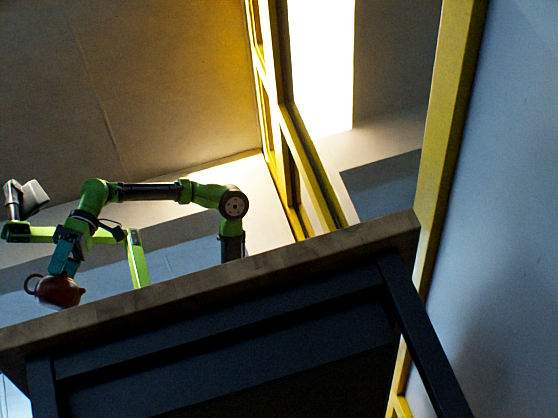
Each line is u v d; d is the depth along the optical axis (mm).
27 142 3137
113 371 1127
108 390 1110
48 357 1102
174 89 3155
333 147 4017
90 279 4795
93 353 1110
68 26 2725
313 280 1177
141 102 3157
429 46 3591
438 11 3414
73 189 3472
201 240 4814
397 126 4036
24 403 5974
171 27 2881
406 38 3499
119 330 1123
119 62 2942
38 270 3439
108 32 2806
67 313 1098
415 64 3668
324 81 3575
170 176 3580
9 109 2958
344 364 1136
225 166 3590
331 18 3257
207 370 1118
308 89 3587
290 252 1132
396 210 4746
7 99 2913
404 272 1143
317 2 3158
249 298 1162
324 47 3390
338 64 3508
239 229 1717
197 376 1114
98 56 2885
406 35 3482
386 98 3816
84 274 4728
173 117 3290
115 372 1126
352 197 4469
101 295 4989
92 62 2899
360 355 1128
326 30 3307
